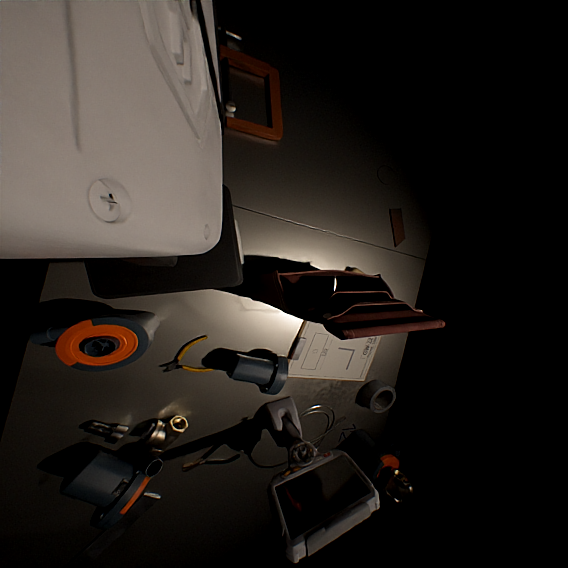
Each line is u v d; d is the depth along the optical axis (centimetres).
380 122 55.5
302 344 49.8
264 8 41.3
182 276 18.7
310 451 37.3
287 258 48.0
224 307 43.3
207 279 19.6
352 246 55.3
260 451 49.6
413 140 60.9
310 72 46.4
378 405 60.5
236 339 44.9
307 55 45.7
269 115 43.6
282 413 47.2
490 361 153.5
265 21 41.6
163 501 41.8
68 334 25.0
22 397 32.2
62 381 33.9
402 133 58.9
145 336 28.3
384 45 53.8
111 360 26.9
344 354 56.9
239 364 37.8
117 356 27.1
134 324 27.6
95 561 37.9
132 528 39.9
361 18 50.4
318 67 47.0
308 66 46.1
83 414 35.4
